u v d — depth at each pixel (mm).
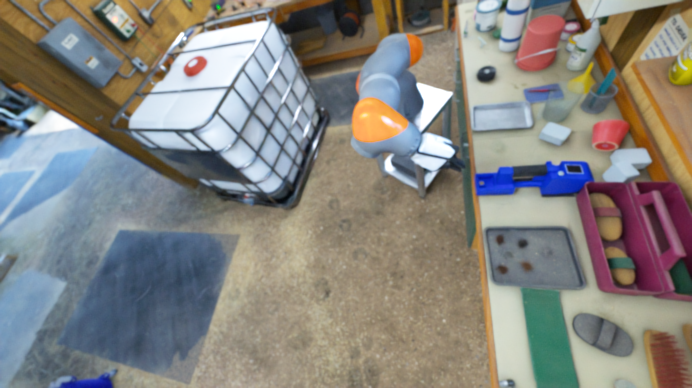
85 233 3340
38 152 5046
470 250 1852
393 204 2208
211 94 1724
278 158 2140
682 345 767
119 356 2316
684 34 864
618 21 1170
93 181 3896
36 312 2916
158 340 2273
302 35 3582
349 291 1975
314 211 2420
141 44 2541
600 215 920
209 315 2237
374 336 1780
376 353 1728
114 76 2320
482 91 1432
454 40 2949
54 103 1965
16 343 2783
